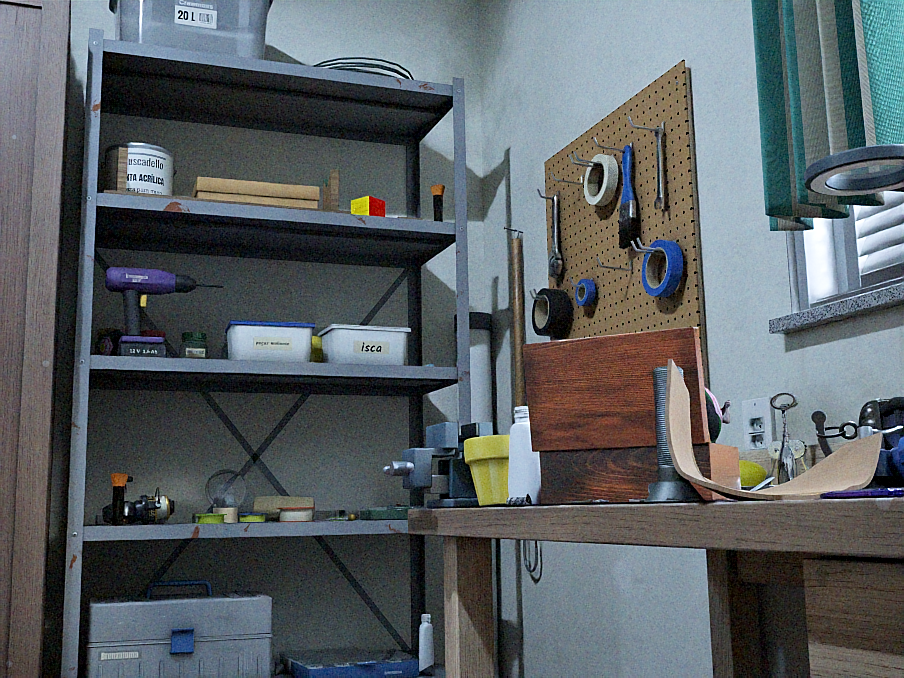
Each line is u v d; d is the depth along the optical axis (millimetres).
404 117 2829
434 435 1585
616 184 2240
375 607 2764
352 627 2737
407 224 2551
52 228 2109
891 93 1357
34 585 1990
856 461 1017
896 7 1381
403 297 2939
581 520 1092
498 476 1461
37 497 2018
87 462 2575
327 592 2729
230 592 2502
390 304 2922
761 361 1802
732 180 1904
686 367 1203
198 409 2690
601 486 1270
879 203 1490
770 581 1656
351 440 2819
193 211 2372
